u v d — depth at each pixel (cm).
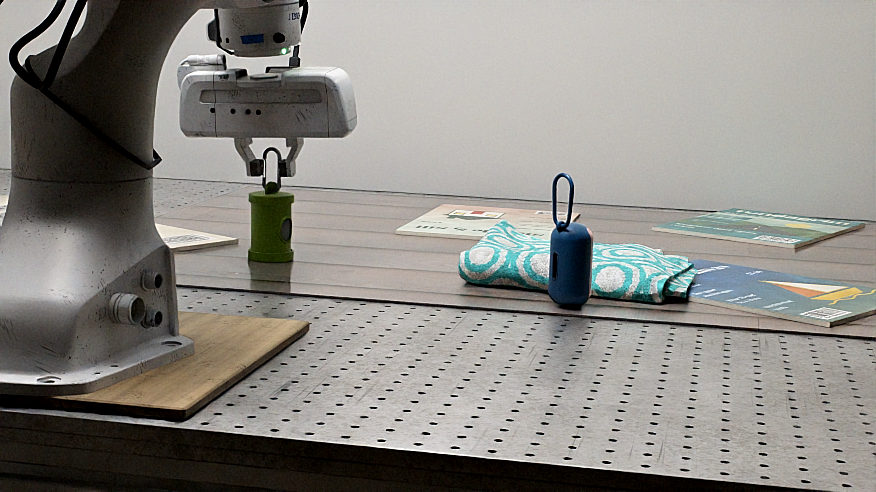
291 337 119.5
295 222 186.9
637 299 141.0
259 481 95.7
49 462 98.8
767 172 211.5
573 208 210.1
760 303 140.1
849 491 86.5
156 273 108.1
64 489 98.9
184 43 227.5
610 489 89.6
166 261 111.1
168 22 106.6
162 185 223.0
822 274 160.9
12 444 99.2
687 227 190.8
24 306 100.1
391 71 221.1
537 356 118.4
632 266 143.2
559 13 214.3
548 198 219.1
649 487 88.9
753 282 151.5
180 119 155.8
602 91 214.7
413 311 134.7
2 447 99.4
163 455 95.8
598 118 215.5
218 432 94.5
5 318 100.1
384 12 219.9
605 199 217.2
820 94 208.1
